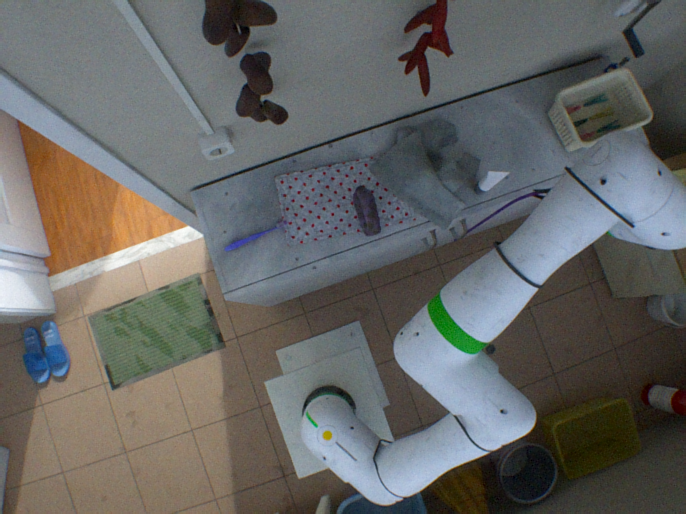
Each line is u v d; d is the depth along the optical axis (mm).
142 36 609
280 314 2074
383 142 1257
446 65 1054
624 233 712
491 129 1265
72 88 672
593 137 1263
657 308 1997
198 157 1078
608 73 1181
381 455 1028
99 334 2048
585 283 2100
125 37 612
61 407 2015
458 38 945
